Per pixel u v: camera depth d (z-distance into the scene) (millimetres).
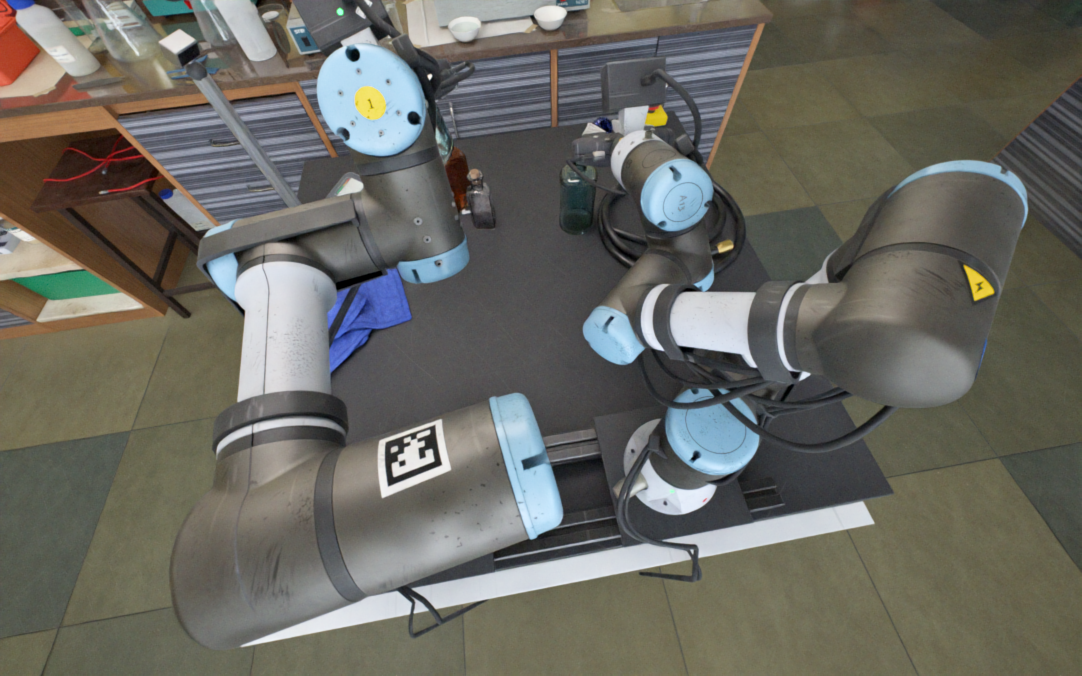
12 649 1179
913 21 2795
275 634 543
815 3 2983
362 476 187
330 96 241
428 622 1173
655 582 1201
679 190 363
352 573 177
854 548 1225
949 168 272
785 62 2597
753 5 1120
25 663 1161
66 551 1306
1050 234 1805
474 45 1068
